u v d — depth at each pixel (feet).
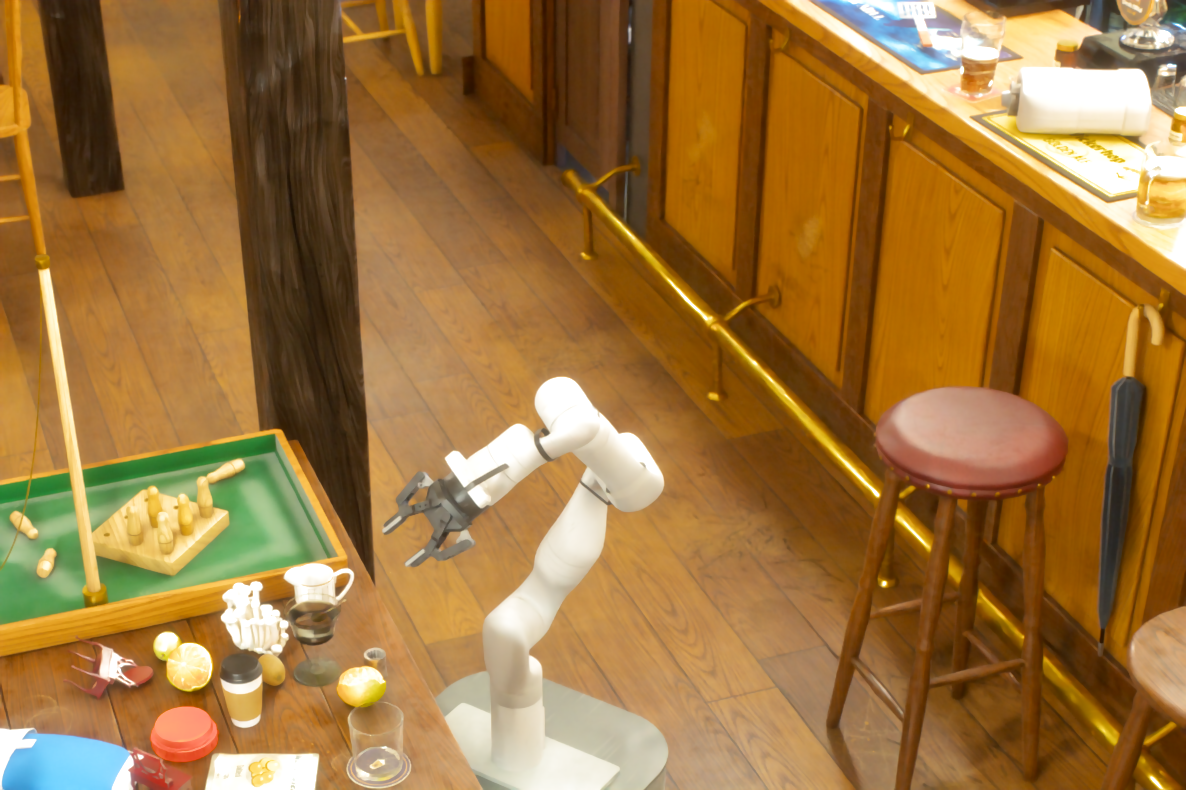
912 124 14.293
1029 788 13.059
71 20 20.677
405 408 17.571
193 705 10.300
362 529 13.011
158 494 11.722
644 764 11.908
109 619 10.778
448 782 9.701
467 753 12.020
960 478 11.620
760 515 15.886
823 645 14.439
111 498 11.888
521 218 20.713
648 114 19.326
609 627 14.747
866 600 12.967
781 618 14.735
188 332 18.967
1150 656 10.035
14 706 10.365
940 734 13.554
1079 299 12.777
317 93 11.340
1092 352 12.756
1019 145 12.746
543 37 21.007
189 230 20.869
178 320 19.183
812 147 15.910
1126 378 12.249
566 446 9.446
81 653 10.719
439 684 14.281
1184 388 11.985
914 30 14.544
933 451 11.740
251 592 10.946
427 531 15.930
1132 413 12.276
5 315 19.451
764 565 15.310
